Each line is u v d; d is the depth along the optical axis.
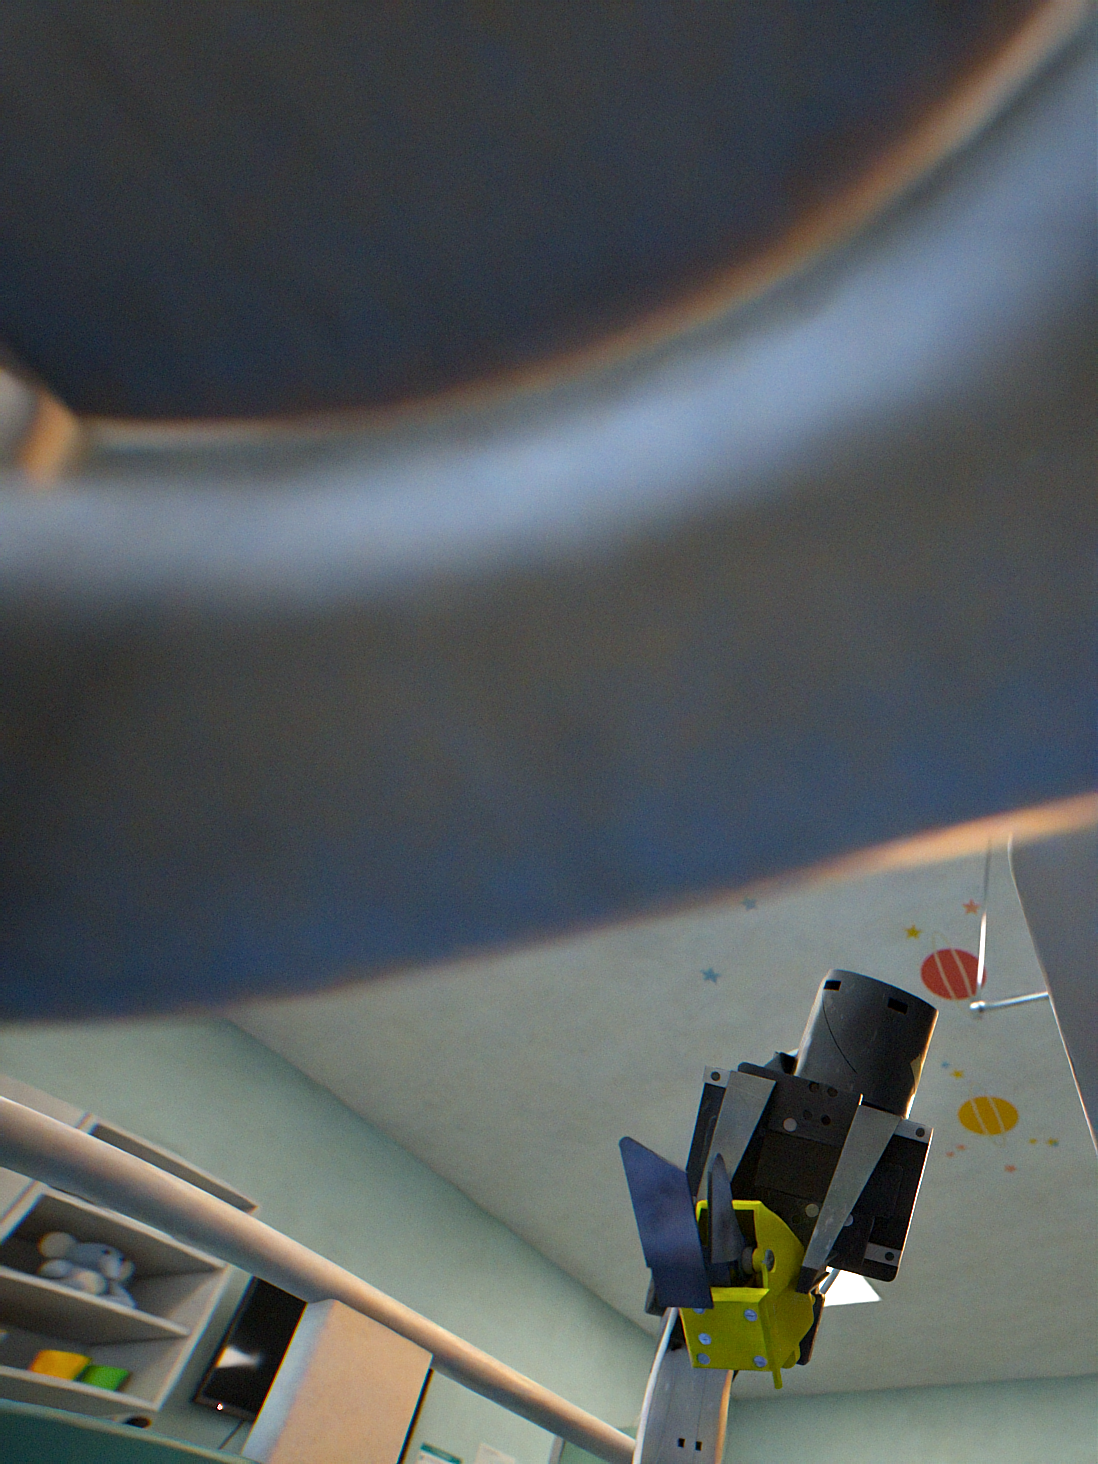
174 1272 2.834
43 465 0.127
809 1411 5.804
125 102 0.114
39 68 0.115
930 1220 4.058
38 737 0.067
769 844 0.064
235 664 0.062
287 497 0.062
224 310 0.119
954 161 1.628
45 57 0.115
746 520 0.053
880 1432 5.597
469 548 0.058
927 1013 0.496
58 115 0.116
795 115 0.103
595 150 0.105
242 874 0.069
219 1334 3.086
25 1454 0.531
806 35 0.101
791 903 2.673
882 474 0.051
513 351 0.116
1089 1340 4.994
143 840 0.069
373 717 0.061
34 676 0.066
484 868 0.066
